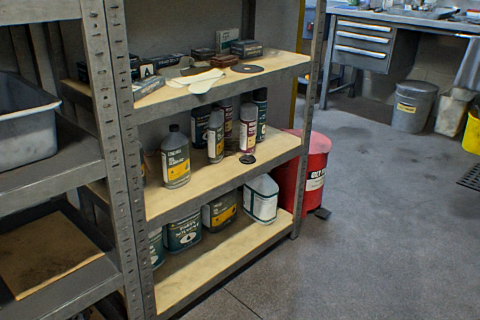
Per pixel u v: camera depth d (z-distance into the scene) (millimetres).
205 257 1667
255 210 1867
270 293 1652
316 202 2116
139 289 1137
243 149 1590
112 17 884
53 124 867
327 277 1740
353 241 1962
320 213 2107
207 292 1649
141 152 1288
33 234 1191
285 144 1689
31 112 801
